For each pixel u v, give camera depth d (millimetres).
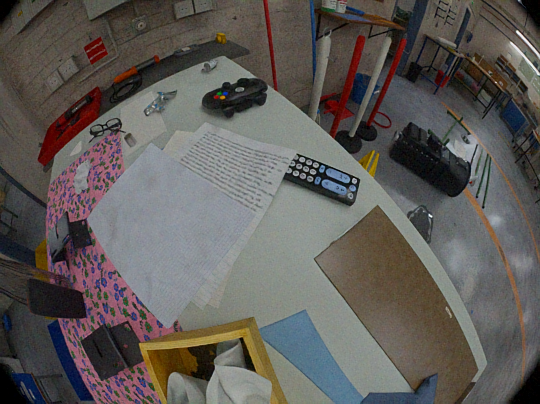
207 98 369
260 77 1191
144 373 168
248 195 303
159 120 399
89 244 253
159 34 613
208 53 703
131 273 242
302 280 248
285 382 180
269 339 211
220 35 715
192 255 260
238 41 885
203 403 109
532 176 1354
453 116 1813
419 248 260
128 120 411
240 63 1020
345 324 216
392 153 1441
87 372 138
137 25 471
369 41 1361
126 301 221
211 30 748
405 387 149
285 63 1194
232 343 177
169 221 284
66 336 163
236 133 369
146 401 141
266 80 1240
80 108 594
